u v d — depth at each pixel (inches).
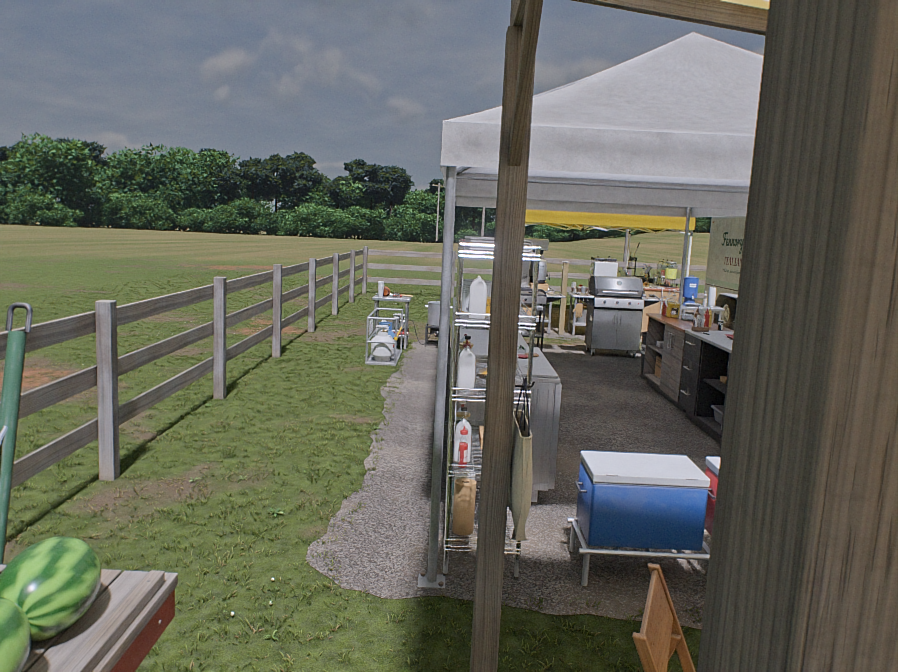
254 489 191.30
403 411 278.54
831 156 10.03
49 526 163.01
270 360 366.46
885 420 9.90
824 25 10.40
